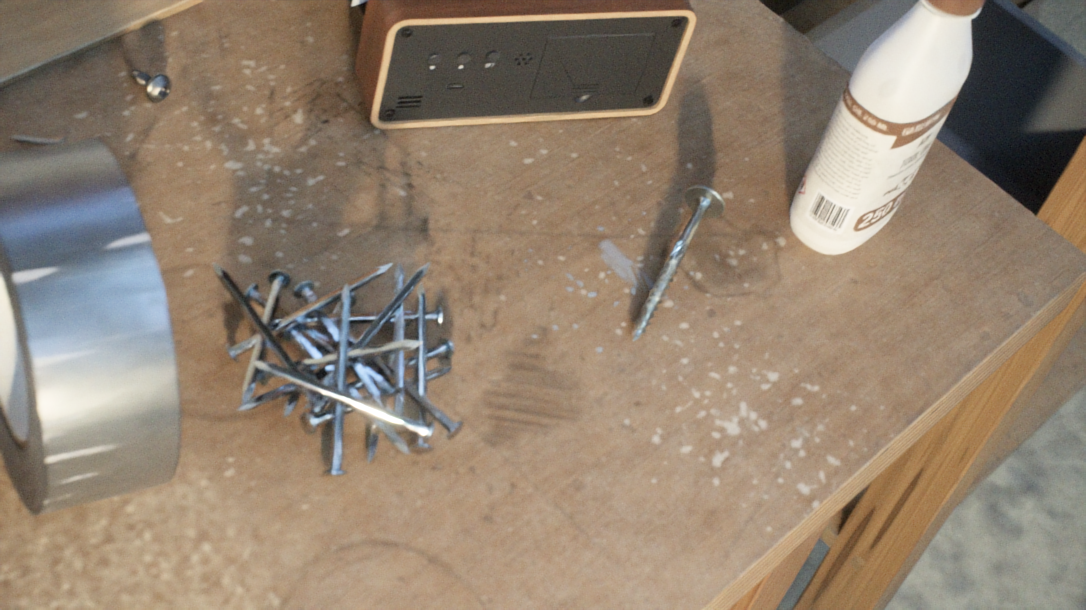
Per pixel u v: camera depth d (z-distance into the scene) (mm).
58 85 863
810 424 832
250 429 767
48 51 867
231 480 750
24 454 684
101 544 719
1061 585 1925
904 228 923
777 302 874
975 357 879
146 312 644
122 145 849
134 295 642
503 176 887
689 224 877
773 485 806
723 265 881
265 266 822
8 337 725
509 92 894
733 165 925
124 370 642
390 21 838
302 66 905
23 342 635
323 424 776
